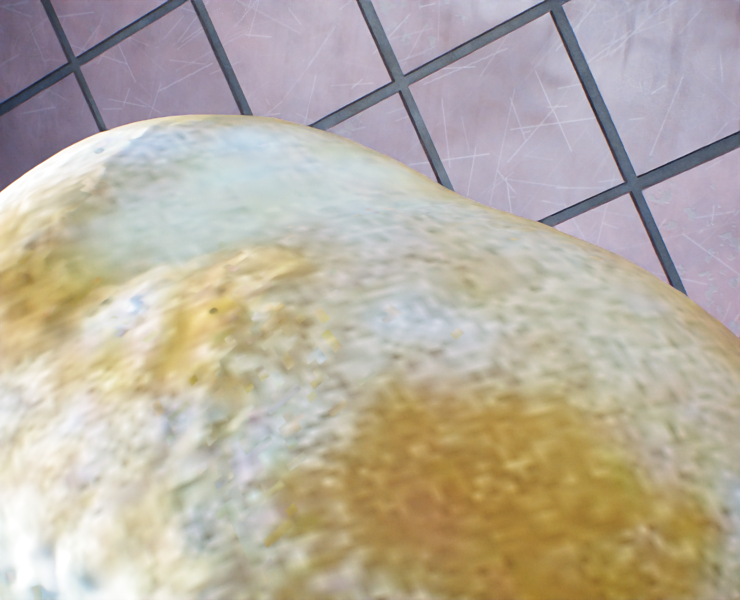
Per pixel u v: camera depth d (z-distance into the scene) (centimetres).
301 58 153.6
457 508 8.7
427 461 8.9
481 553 8.6
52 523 9.7
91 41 164.6
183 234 10.9
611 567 8.5
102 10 163.2
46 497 9.8
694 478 8.8
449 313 9.6
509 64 143.8
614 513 8.6
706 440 9.0
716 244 138.3
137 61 162.5
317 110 153.9
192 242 10.8
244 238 10.6
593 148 141.7
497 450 8.9
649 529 8.6
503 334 9.4
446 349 9.4
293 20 153.1
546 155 143.9
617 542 8.6
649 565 8.5
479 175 147.4
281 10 153.5
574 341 9.3
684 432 9.0
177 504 9.3
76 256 11.0
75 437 9.9
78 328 10.5
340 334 9.6
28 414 10.2
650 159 139.5
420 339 9.4
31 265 11.1
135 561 9.3
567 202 143.9
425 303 9.6
